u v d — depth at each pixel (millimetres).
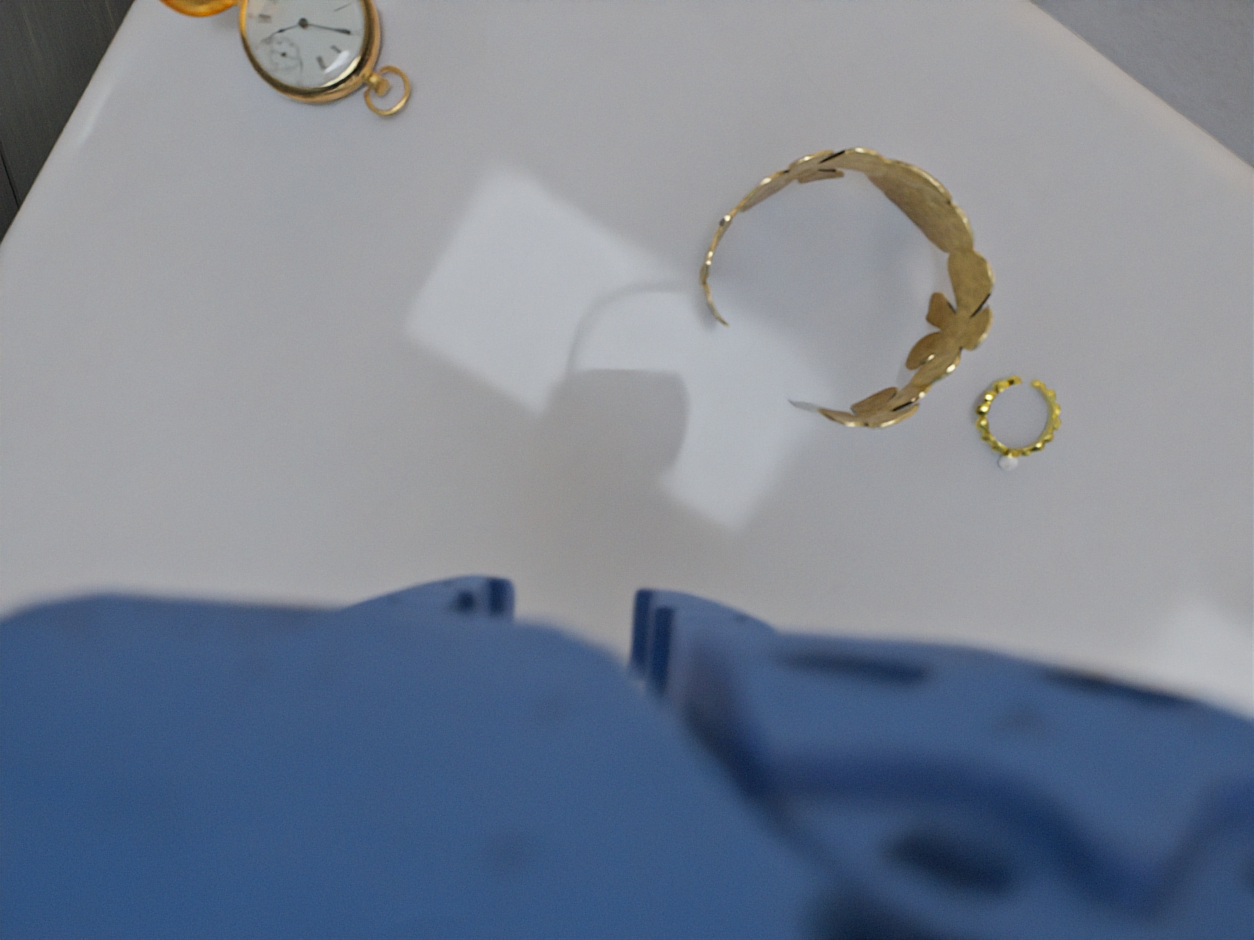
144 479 218
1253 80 446
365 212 207
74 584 222
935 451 214
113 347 213
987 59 201
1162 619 220
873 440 214
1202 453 213
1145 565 218
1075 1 482
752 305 210
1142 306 208
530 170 206
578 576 220
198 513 219
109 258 210
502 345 212
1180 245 206
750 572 219
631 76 202
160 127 205
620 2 200
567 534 218
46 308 212
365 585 221
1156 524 216
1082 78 201
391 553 220
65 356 213
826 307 209
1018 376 209
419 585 91
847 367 211
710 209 206
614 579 220
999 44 200
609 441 215
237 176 207
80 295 211
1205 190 204
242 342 212
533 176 206
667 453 215
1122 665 222
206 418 215
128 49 203
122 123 205
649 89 203
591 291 210
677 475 216
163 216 208
